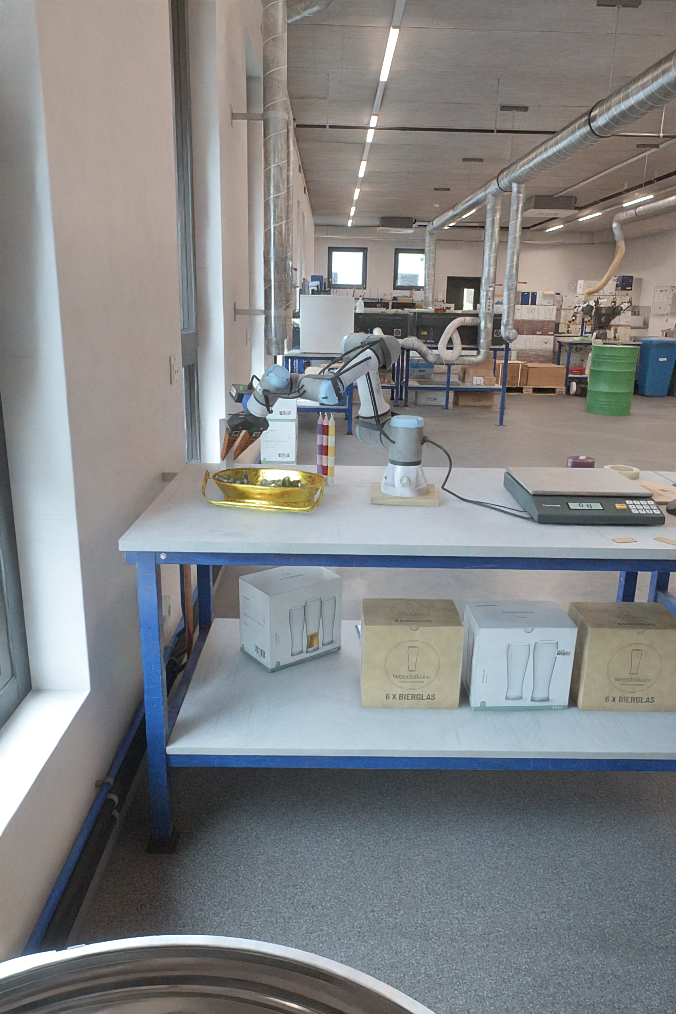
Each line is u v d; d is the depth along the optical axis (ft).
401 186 45.409
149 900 5.539
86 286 5.249
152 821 5.977
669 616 6.500
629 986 4.925
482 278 30.311
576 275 71.371
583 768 5.922
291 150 21.567
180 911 5.446
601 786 6.978
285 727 6.106
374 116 27.623
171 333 8.076
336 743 5.900
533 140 32.034
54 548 5.190
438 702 6.409
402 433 6.287
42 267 4.668
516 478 6.475
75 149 4.977
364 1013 1.615
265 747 5.826
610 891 5.724
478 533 5.572
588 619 6.401
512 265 26.421
